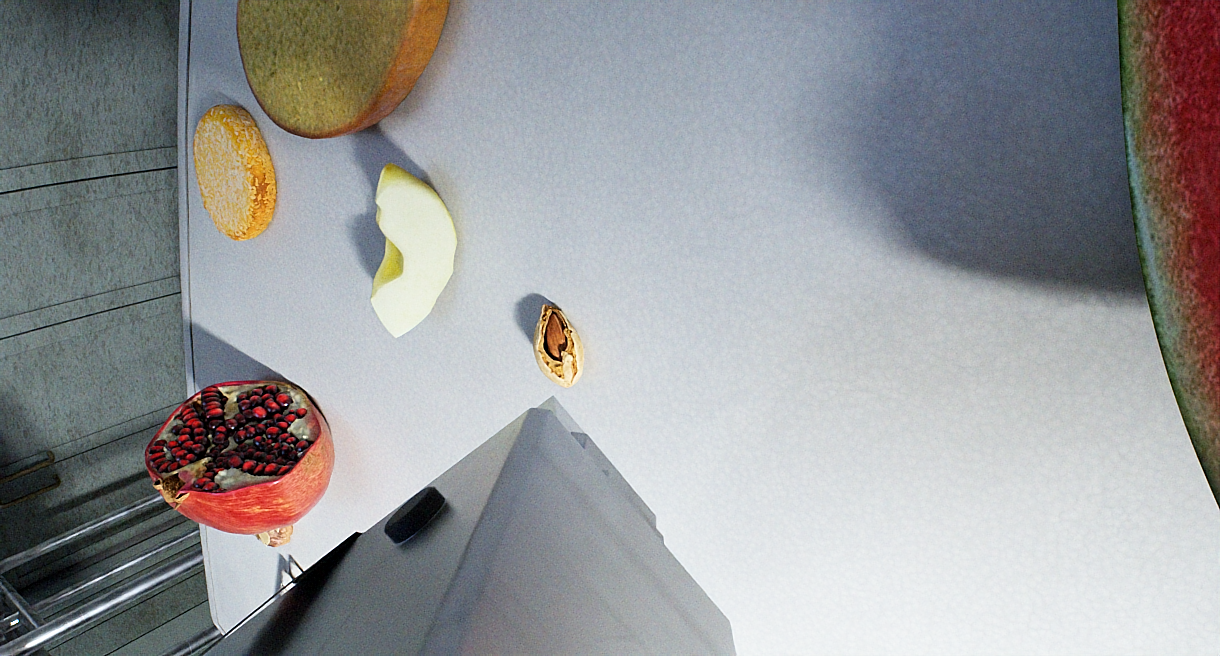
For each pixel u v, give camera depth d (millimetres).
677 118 214
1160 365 160
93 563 1743
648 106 218
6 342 1258
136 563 1459
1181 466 163
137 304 1469
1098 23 145
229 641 79
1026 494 189
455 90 262
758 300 219
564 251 258
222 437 375
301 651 52
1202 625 170
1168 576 173
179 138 415
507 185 263
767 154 202
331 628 52
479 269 287
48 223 1213
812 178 197
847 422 215
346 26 253
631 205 234
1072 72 152
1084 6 145
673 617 66
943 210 179
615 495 75
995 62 160
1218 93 106
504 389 304
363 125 271
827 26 180
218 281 435
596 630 51
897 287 193
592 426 280
